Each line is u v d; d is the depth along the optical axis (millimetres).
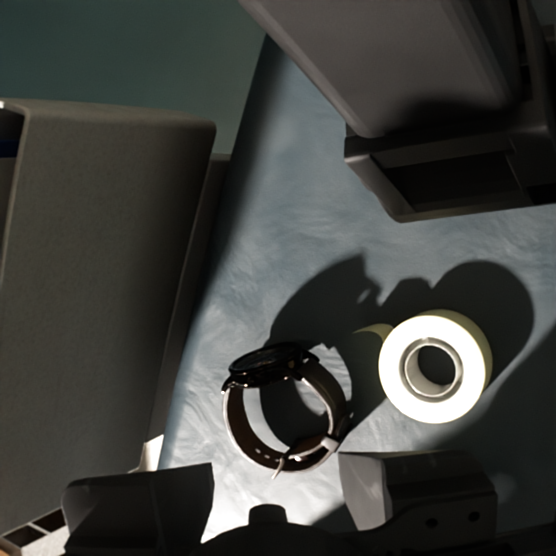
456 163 200
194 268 464
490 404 337
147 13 530
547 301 317
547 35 232
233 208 393
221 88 670
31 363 350
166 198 405
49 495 404
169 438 445
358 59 155
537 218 314
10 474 361
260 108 376
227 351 408
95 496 181
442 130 180
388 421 365
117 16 501
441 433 352
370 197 353
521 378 328
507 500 338
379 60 155
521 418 330
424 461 183
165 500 196
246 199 388
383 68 158
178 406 436
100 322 393
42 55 451
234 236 395
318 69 160
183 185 416
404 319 353
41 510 401
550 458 325
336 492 387
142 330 436
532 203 208
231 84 682
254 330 397
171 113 404
